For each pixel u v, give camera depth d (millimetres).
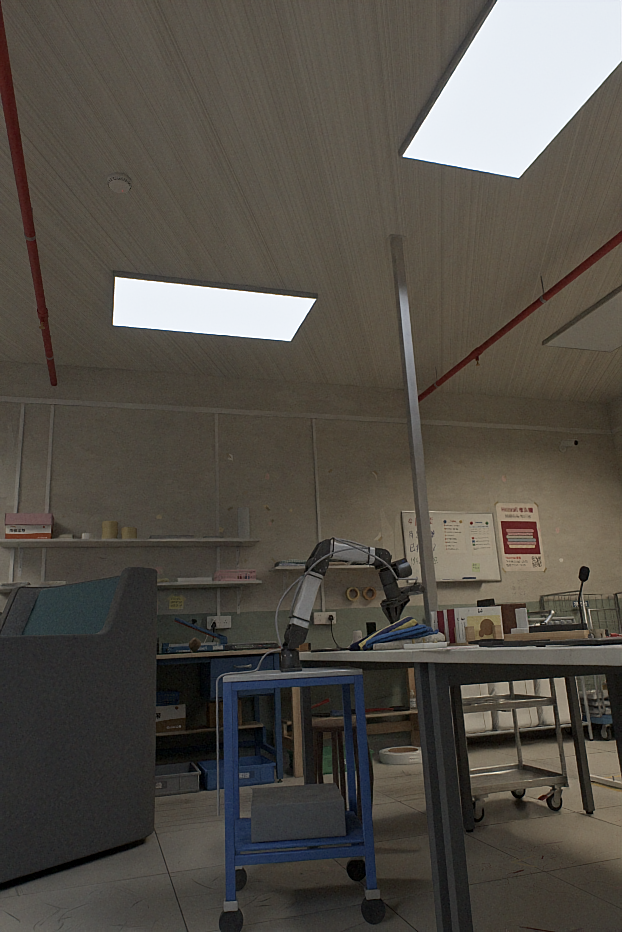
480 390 5964
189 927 1984
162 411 5130
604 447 6322
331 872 2395
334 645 5033
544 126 2848
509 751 4689
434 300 4335
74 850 2587
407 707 4818
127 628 2981
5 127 2747
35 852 2470
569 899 2040
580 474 6152
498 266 3975
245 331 4545
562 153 3065
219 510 5052
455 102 2695
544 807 3132
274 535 5127
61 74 2511
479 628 2180
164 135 2834
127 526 4819
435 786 1677
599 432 6327
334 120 2801
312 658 2522
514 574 5659
